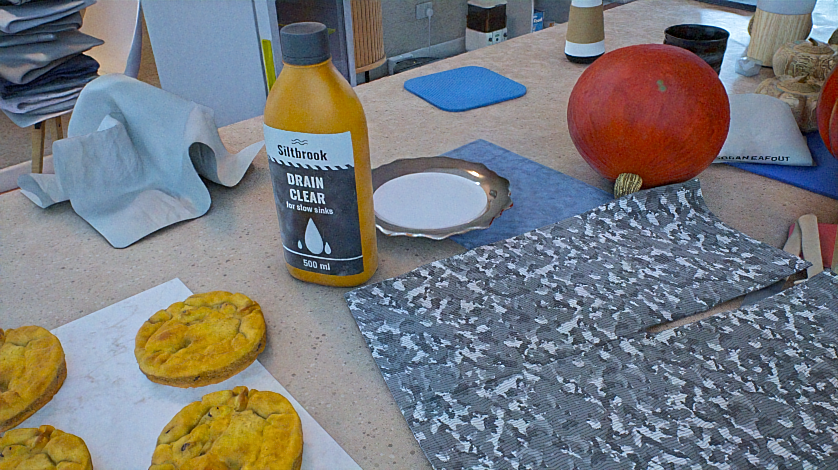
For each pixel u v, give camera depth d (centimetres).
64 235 70.2
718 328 54.7
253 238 68.8
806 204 71.7
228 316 55.2
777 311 55.8
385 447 45.9
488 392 49.6
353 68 240.1
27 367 50.7
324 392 50.4
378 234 68.8
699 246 64.2
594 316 55.9
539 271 61.5
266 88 202.2
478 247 65.2
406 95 101.6
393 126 91.9
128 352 54.5
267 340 55.5
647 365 51.5
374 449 45.8
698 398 48.6
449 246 66.6
